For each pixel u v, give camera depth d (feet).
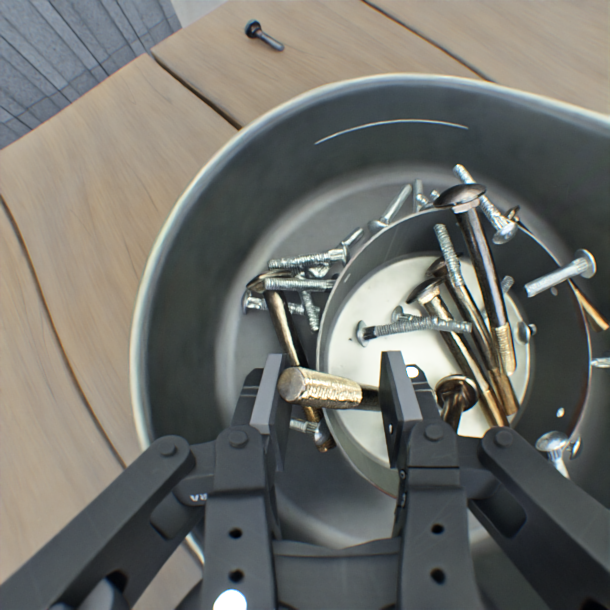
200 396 0.474
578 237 0.503
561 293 0.428
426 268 0.609
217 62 0.790
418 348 0.581
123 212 0.692
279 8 0.838
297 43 0.785
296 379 0.306
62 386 0.617
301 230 0.643
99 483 0.566
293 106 0.380
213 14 0.855
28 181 0.759
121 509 0.180
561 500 0.166
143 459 0.229
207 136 0.717
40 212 0.729
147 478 0.211
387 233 0.449
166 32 2.631
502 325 0.451
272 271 0.538
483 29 0.761
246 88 0.748
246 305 0.582
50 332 0.649
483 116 0.431
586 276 0.385
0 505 0.569
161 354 0.374
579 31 0.730
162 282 0.365
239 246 0.539
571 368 0.414
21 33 2.148
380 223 0.584
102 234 0.686
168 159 0.713
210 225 0.428
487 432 0.237
